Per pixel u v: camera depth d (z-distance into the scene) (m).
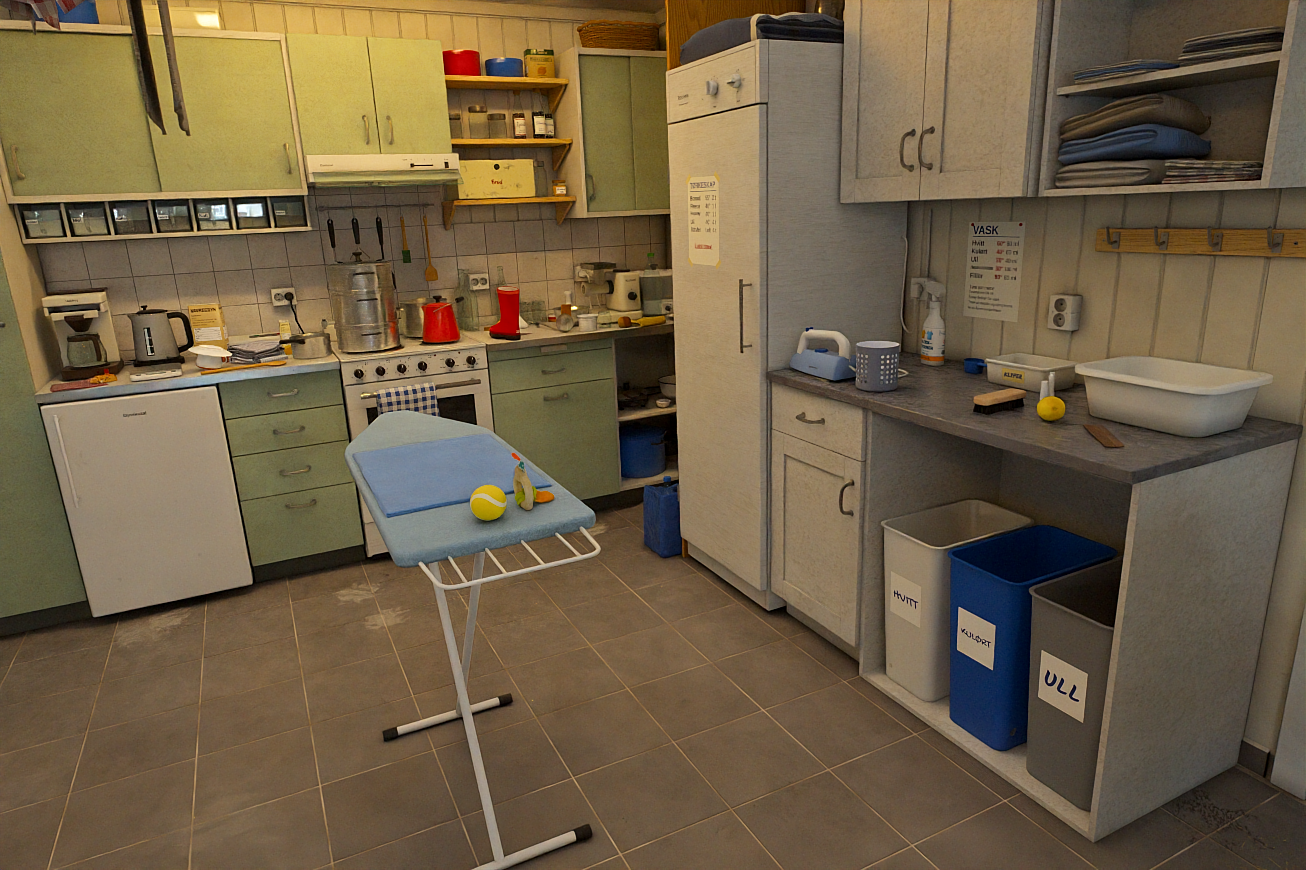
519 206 4.011
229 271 3.509
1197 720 1.934
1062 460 1.721
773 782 2.085
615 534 3.717
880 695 2.430
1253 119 1.812
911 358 2.778
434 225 3.843
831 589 2.579
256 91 3.143
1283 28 1.581
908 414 2.111
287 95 3.192
